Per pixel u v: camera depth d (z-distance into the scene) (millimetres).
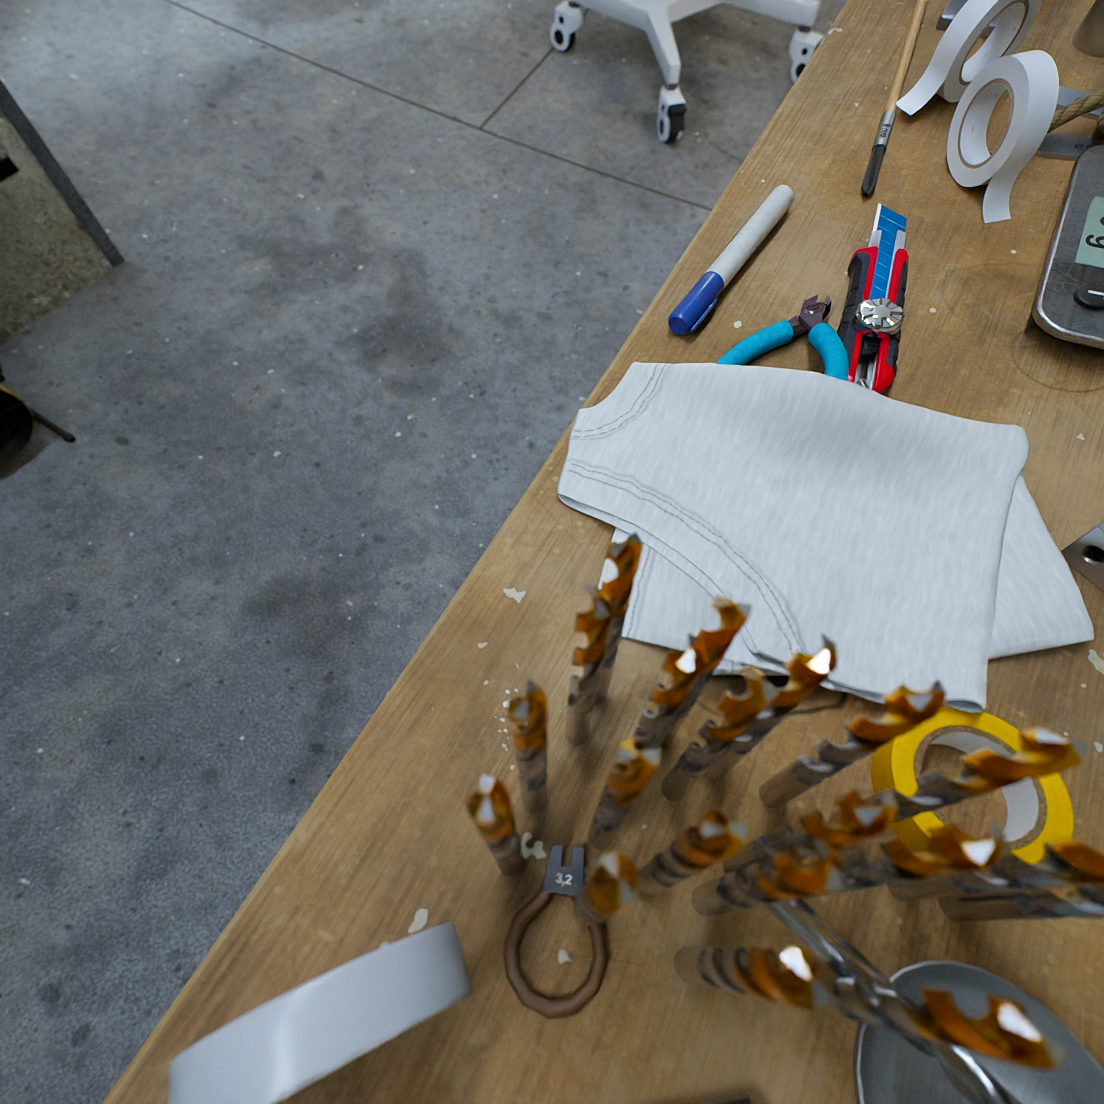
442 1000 197
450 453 1486
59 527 1377
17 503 1401
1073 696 306
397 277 1748
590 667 216
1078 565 334
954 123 473
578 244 1824
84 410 1516
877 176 473
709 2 2104
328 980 185
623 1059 241
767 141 500
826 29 2303
